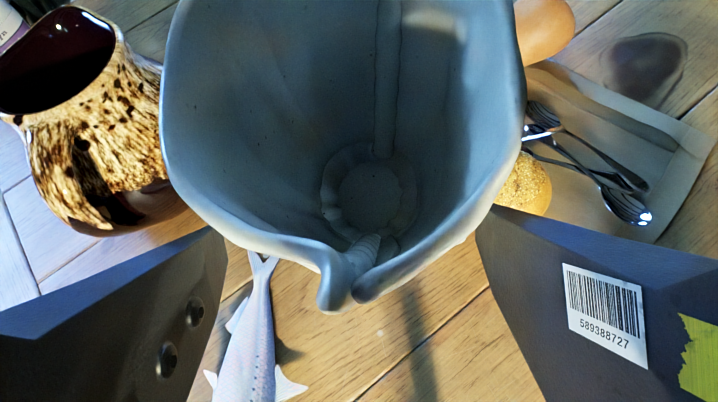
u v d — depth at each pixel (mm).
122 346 69
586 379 68
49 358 55
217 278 102
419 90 145
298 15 129
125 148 362
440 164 137
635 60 486
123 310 69
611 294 59
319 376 379
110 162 361
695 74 466
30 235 492
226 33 119
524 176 392
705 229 390
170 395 81
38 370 54
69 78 418
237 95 123
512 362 363
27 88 379
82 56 402
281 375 370
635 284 55
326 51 140
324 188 169
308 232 136
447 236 80
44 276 465
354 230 164
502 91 92
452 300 393
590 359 66
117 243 471
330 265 81
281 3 126
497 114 94
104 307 65
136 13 653
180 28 104
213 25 114
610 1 532
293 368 385
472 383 360
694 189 408
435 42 128
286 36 132
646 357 54
